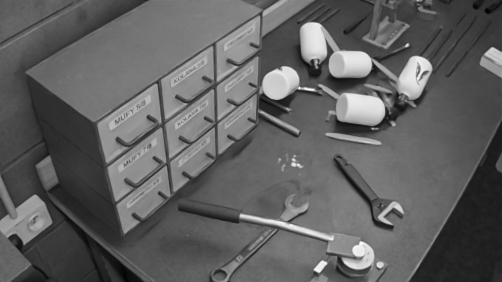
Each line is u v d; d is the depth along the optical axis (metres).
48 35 0.920
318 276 0.864
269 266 0.932
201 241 0.972
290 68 1.262
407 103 1.283
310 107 1.266
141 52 0.911
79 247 1.261
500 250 1.964
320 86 1.321
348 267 0.864
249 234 0.987
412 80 1.245
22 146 0.977
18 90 0.914
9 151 0.953
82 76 0.858
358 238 0.894
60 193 1.048
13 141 0.952
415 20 1.587
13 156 0.966
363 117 1.171
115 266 1.245
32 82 0.865
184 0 1.048
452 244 2.004
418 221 1.007
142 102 0.849
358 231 0.992
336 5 1.638
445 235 2.041
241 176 1.098
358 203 1.045
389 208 1.018
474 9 1.663
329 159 1.138
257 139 1.182
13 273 0.814
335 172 1.109
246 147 1.163
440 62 1.404
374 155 1.147
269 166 1.121
